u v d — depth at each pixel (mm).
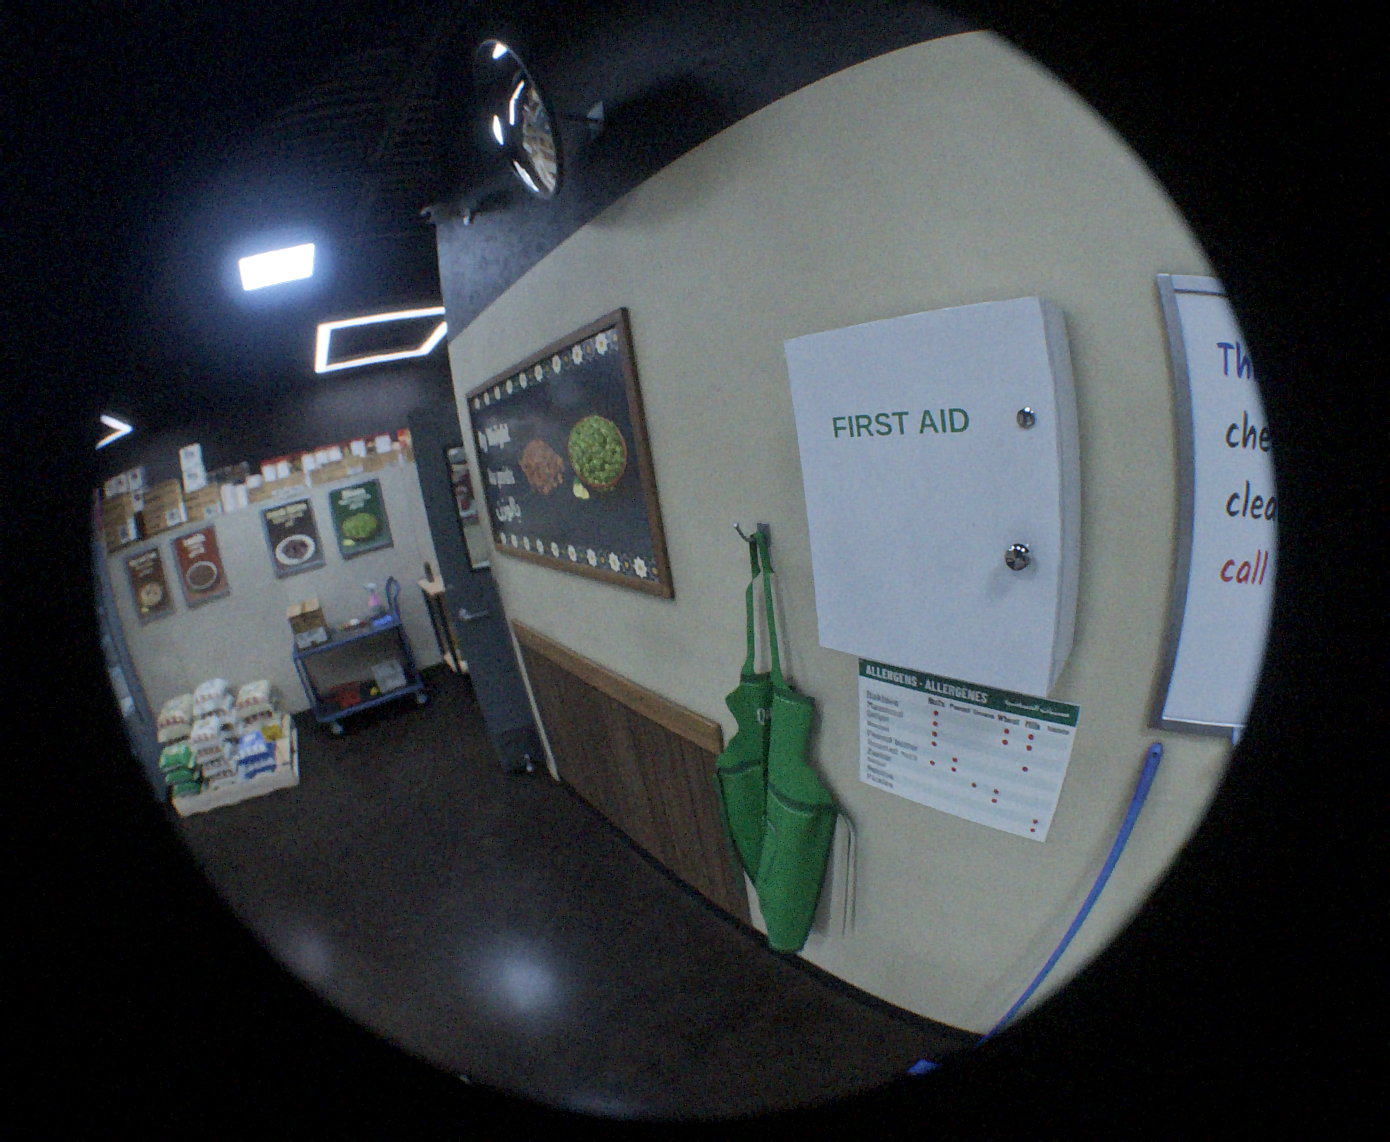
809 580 979
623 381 1257
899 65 521
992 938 762
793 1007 1198
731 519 1102
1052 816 652
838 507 705
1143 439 473
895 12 460
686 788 1554
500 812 2462
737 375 982
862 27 521
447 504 2540
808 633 1013
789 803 1038
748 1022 1166
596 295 1264
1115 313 455
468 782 2745
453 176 1877
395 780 2769
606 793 2135
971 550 567
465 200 1809
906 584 650
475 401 2114
